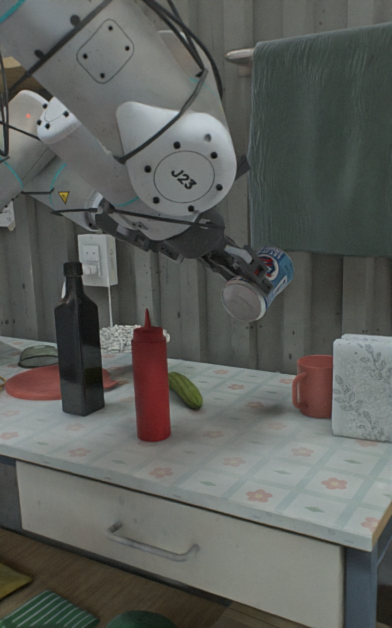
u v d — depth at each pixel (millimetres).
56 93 537
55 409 1156
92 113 542
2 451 1017
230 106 1285
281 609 808
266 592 815
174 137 548
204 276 1420
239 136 1288
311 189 1127
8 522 1924
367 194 1077
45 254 1654
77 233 1585
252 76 1141
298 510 779
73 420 1099
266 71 1124
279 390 1216
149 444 988
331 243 1129
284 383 1256
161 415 990
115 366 1411
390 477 855
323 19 1180
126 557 930
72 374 1101
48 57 496
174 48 652
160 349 969
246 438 998
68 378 1108
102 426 1067
